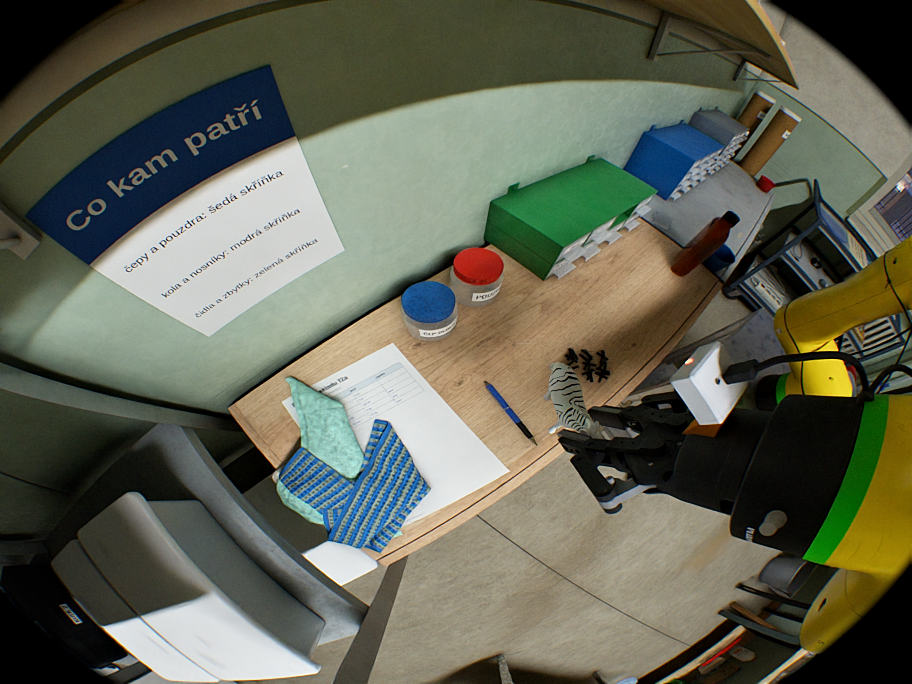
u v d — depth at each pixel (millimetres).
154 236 204
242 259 306
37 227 101
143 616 142
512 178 491
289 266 367
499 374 537
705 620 779
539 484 1185
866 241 685
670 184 658
